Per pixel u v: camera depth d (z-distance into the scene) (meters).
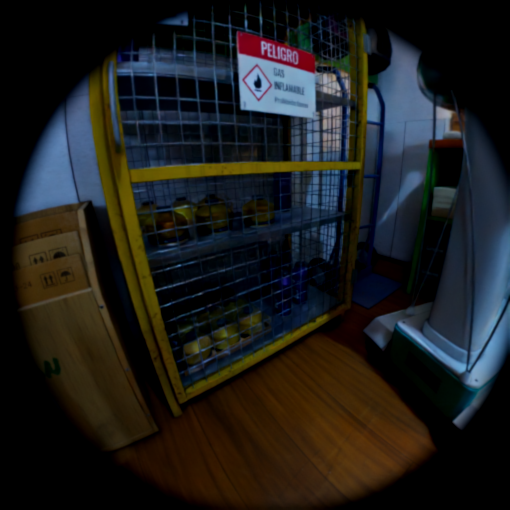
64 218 0.637
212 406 0.676
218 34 0.757
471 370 0.439
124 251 0.448
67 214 0.641
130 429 0.524
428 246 1.093
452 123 1.099
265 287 1.166
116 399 0.484
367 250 1.487
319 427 0.600
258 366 0.825
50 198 0.627
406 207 1.481
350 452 0.527
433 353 0.545
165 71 0.397
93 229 0.560
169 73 0.402
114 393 0.478
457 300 0.502
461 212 0.469
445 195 0.973
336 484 0.456
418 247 1.129
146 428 0.553
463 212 0.464
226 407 0.673
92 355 0.431
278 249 1.256
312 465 0.506
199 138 0.856
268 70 0.488
